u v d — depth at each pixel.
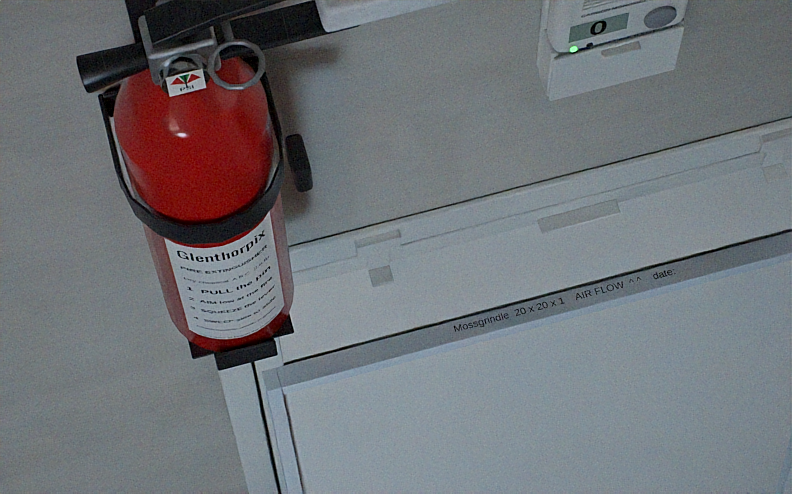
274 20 1.027
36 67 1.102
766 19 1.284
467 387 1.649
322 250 1.397
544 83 1.235
